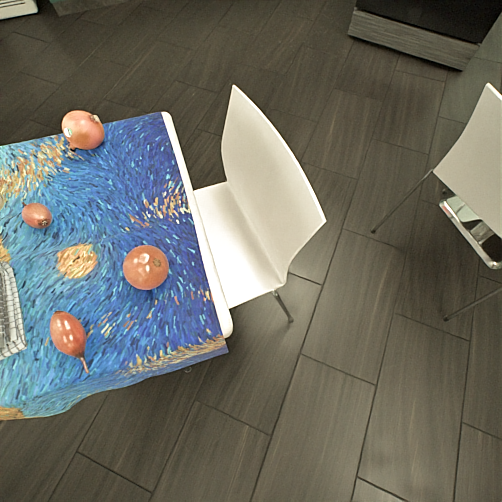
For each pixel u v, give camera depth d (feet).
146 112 6.221
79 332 1.784
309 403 3.993
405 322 4.431
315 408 3.968
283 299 4.582
